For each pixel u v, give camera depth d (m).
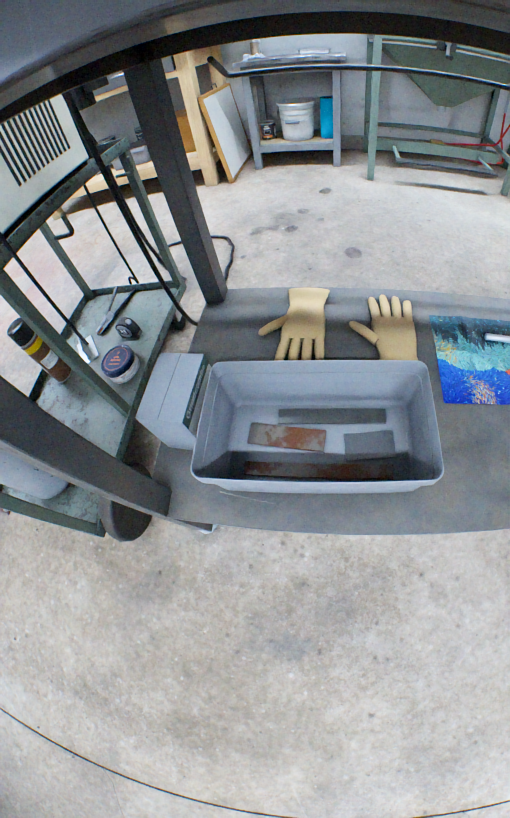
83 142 0.500
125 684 0.507
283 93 1.614
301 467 0.539
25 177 0.382
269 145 1.654
